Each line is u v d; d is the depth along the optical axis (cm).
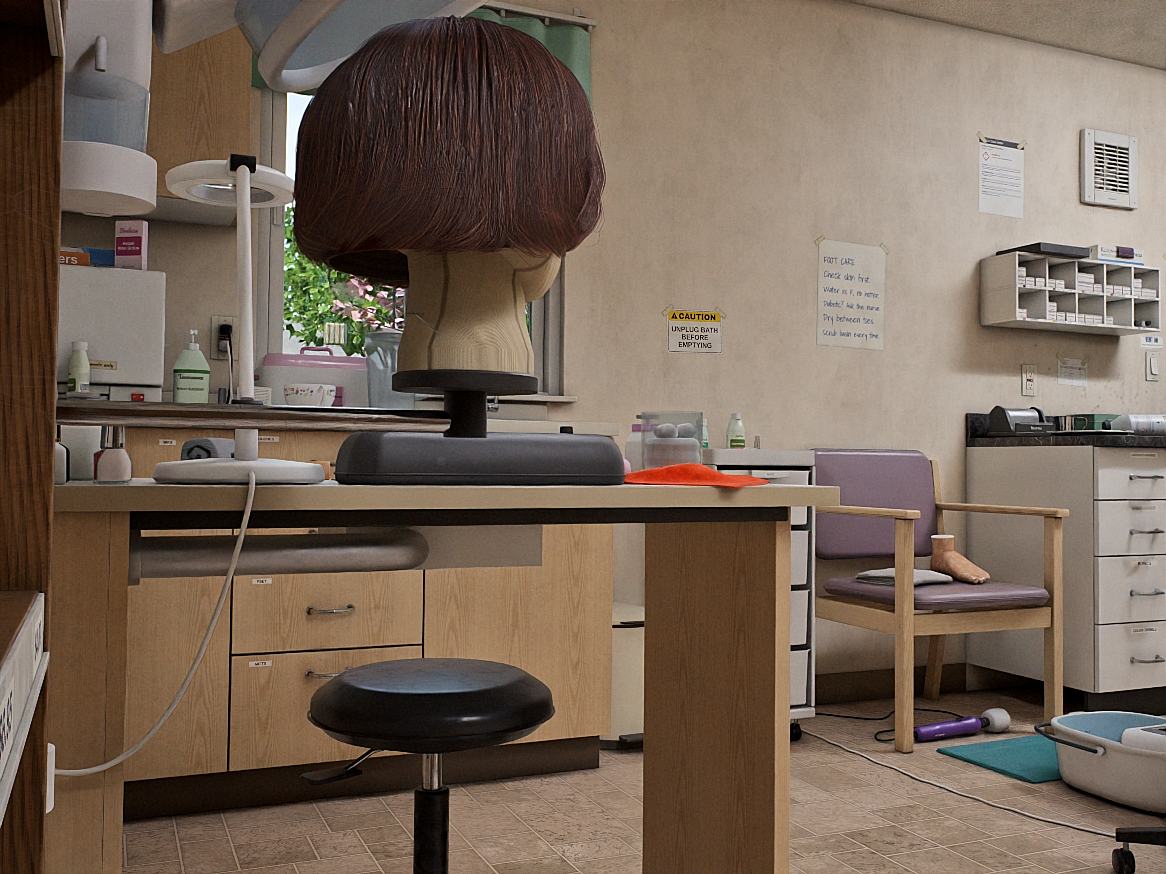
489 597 268.7
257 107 297.8
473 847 226.8
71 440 128.5
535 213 78.9
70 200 67.5
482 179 77.0
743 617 149.5
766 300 361.2
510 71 78.6
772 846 141.8
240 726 244.8
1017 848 229.6
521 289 86.2
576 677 277.4
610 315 338.5
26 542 46.7
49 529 47.1
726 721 153.0
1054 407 410.7
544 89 80.5
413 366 82.9
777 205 363.8
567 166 80.7
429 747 140.0
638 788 269.2
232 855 220.8
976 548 387.3
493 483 124.8
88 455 129.1
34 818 46.6
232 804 250.3
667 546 170.1
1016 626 322.8
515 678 152.8
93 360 246.1
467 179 76.7
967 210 396.3
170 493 108.6
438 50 78.0
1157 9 380.6
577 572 278.2
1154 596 349.1
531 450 127.1
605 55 340.0
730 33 358.2
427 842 152.6
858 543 357.8
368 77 77.9
